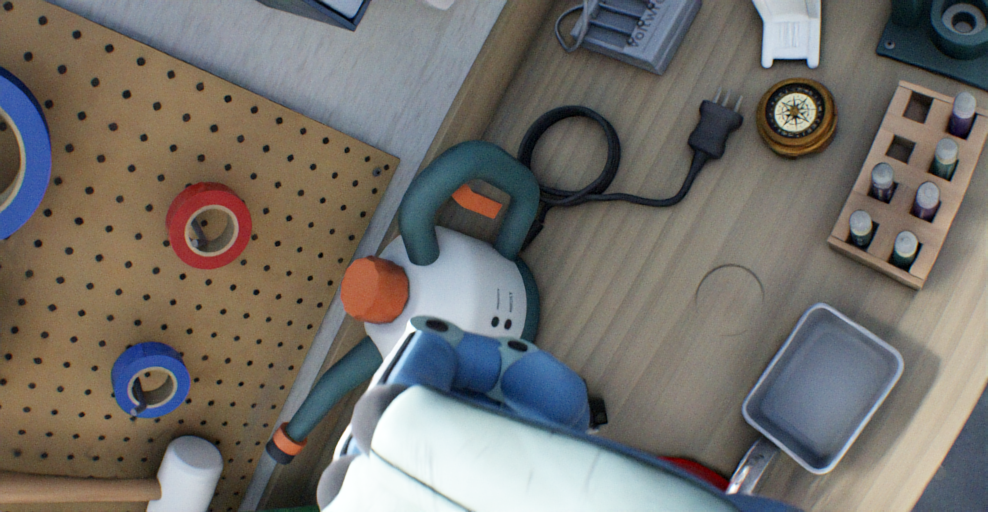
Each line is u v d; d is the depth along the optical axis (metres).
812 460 0.333
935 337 0.317
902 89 0.344
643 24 0.483
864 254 0.342
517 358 0.112
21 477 0.368
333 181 0.508
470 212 0.600
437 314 0.440
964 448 0.865
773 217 0.408
